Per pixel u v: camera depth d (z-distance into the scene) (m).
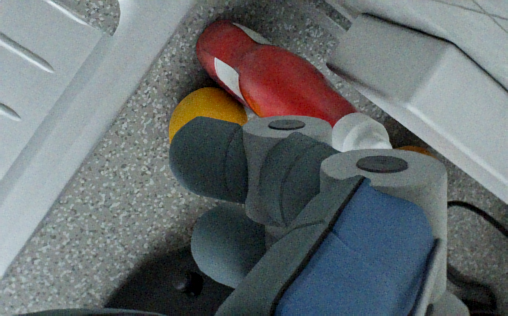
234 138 0.190
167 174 0.588
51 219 0.562
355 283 0.104
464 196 0.711
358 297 0.101
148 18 0.548
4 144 0.538
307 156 0.163
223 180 0.190
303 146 0.168
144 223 0.592
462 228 0.720
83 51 0.543
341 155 0.156
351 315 0.096
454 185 0.703
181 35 0.564
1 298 0.563
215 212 0.216
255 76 0.455
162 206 0.594
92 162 0.563
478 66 0.397
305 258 0.104
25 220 0.551
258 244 0.202
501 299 0.765
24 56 0.525
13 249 0.552
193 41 0.568
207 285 0.539
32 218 0.552
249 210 0.187
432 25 0.383
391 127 0.658
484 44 0.350
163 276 0.568
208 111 0.526
